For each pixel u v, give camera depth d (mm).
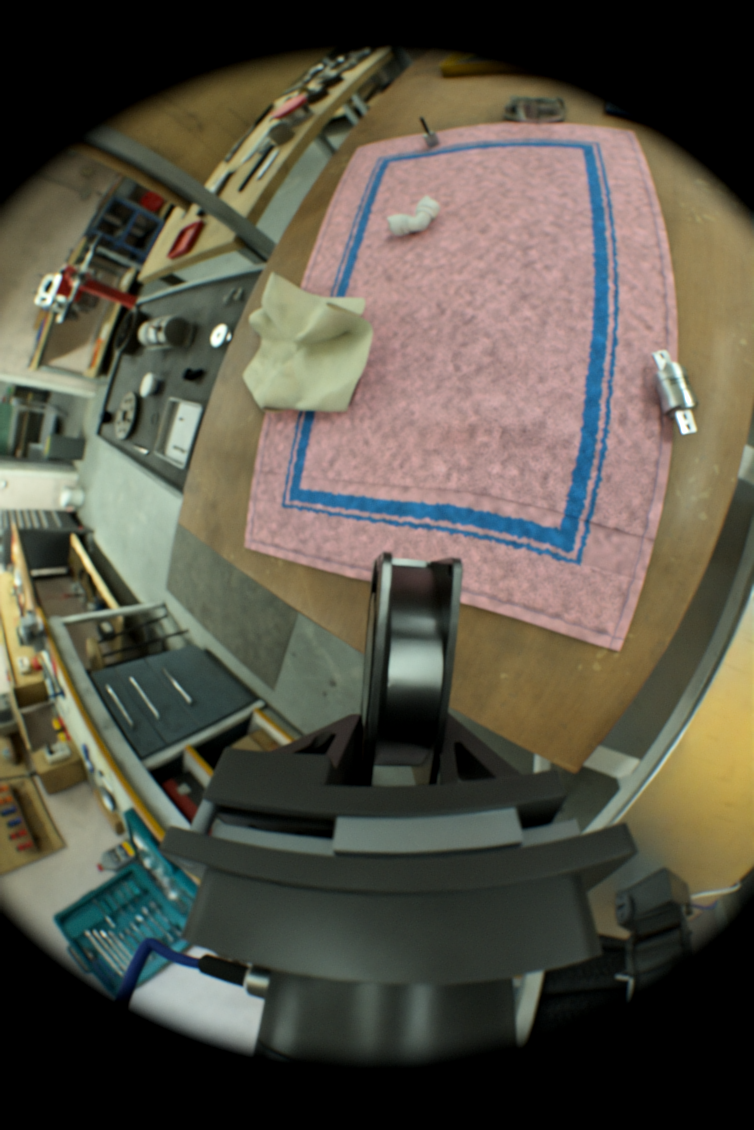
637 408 190
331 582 328
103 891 706
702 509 175
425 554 278
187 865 51
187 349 507
